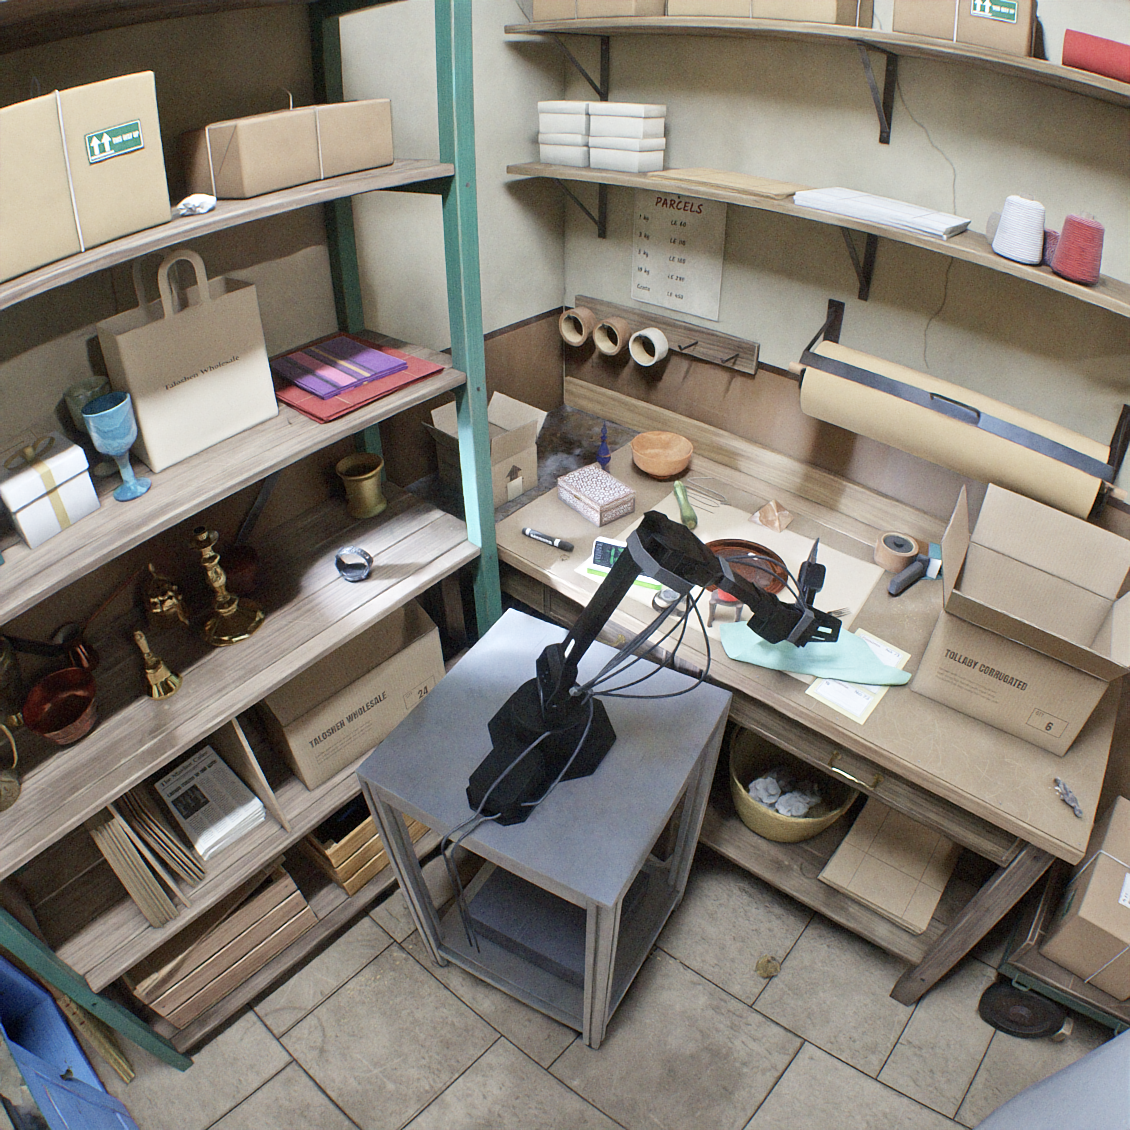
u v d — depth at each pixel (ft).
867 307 4.878
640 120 4.642
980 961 5.277
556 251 6.364
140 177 2.452
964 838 3.866
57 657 4.002
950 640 3.891
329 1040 4.833
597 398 6.979
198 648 4.149
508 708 4.127
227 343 3.376
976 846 3.816
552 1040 4.971
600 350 6.376
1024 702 3.748
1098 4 2.685
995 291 4.176
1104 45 2.545
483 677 4.357
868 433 4.705
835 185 4.546
